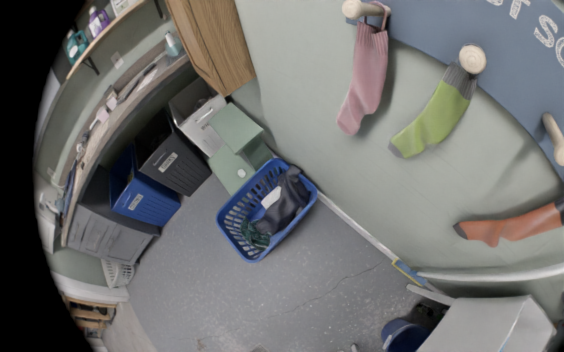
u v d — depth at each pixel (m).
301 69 0.385
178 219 1.105
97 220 0.418
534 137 0.110
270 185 1.245
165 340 0.573
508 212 0.211
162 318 0.683
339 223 1.123
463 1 0.085
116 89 0.521
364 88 0.244
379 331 0.785
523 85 0.093
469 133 0.206
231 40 0.405
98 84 0.361
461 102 0.151
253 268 0.982
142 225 0.862
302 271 0.985
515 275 0.196
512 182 0.180
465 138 0.217
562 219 0.078
